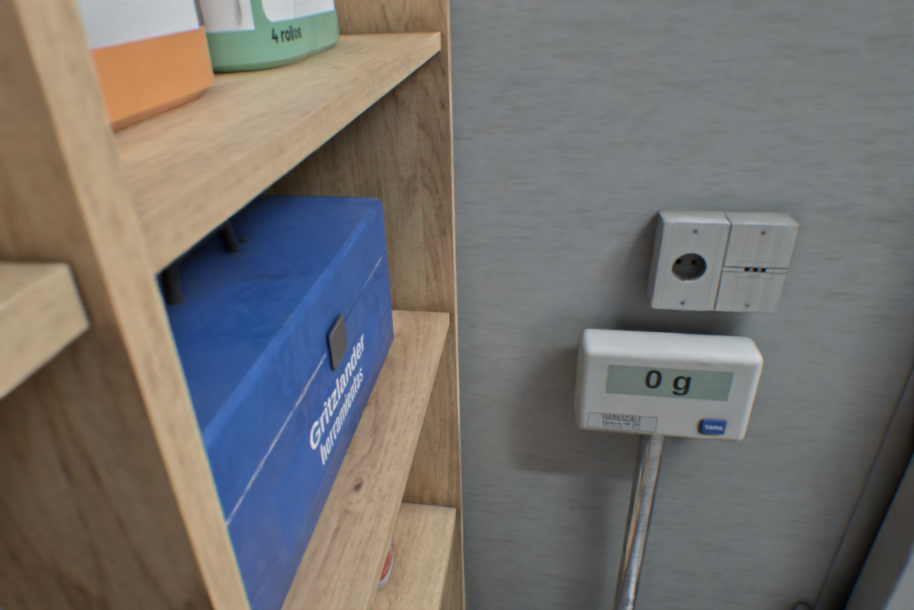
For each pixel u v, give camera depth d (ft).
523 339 2.934
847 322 2.617
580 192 2.543
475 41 2.333
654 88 2.306
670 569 3.503
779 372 2.787
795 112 2.261
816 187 2.376
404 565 2.985
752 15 2.136
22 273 0.473
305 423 1.550
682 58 2.242
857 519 3.094
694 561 3.441
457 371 2.881
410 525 3.194
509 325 2.909
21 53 0.412
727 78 2.247
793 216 2.444
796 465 3.015
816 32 2.126
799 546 3.262
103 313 0.510
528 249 2.704
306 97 1.107
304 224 2.013
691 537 3.359
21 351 0.444
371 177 2.465
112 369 0.539
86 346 0.531
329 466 1.755
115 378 0.543
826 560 3.277
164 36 0.988
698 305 2.550
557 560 3.624
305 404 1.543
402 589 2.871
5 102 0.431
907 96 2.173
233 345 1.362
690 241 2.425
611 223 2.584
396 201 2.496
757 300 2.495
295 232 1.953
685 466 3.133
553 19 2.253
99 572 0.696
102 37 0.958
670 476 3.180
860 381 2.739
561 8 2.231
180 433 0.605
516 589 3.810
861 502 3.040
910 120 2.208
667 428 2.703
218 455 1.125
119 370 0.538
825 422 2.871
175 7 1.029
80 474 0.617
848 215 2.405
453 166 2.442
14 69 0.418
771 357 2.758
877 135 2.249
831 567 3.287
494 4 2.262
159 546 0.652
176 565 0.663
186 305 1.541
